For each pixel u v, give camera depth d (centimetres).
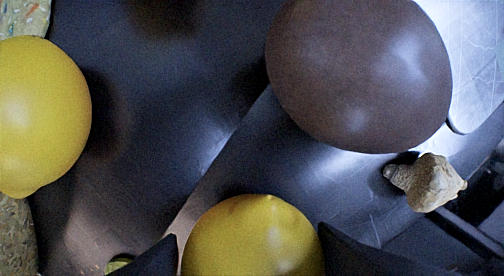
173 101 10.1
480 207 95.7
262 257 6.2
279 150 10.9
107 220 11.3
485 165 89.2
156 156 10.6
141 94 9.9
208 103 10.2
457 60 8.5
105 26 9.0
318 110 5.7
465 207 94.1
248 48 9.7
